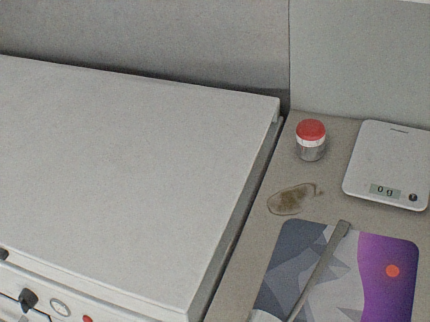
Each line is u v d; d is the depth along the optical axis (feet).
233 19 3.809
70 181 3.403
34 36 4.784
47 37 4.716
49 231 3.069
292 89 3.875
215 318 2.648
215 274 2.918
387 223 2.959
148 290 2.656
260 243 3.007
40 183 3.420
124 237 2.969
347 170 3.282
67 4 4.419
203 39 4.008
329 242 2.830
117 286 2.699
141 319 2.741
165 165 3.413
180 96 3.999
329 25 3.495
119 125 3.813
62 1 4.427
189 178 3.288
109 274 2.768
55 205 3.241
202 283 2.880
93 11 4.335
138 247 2.898
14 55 5.038
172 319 2.610
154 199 3.182
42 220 3.148
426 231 2.853
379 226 2.953
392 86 3.500
